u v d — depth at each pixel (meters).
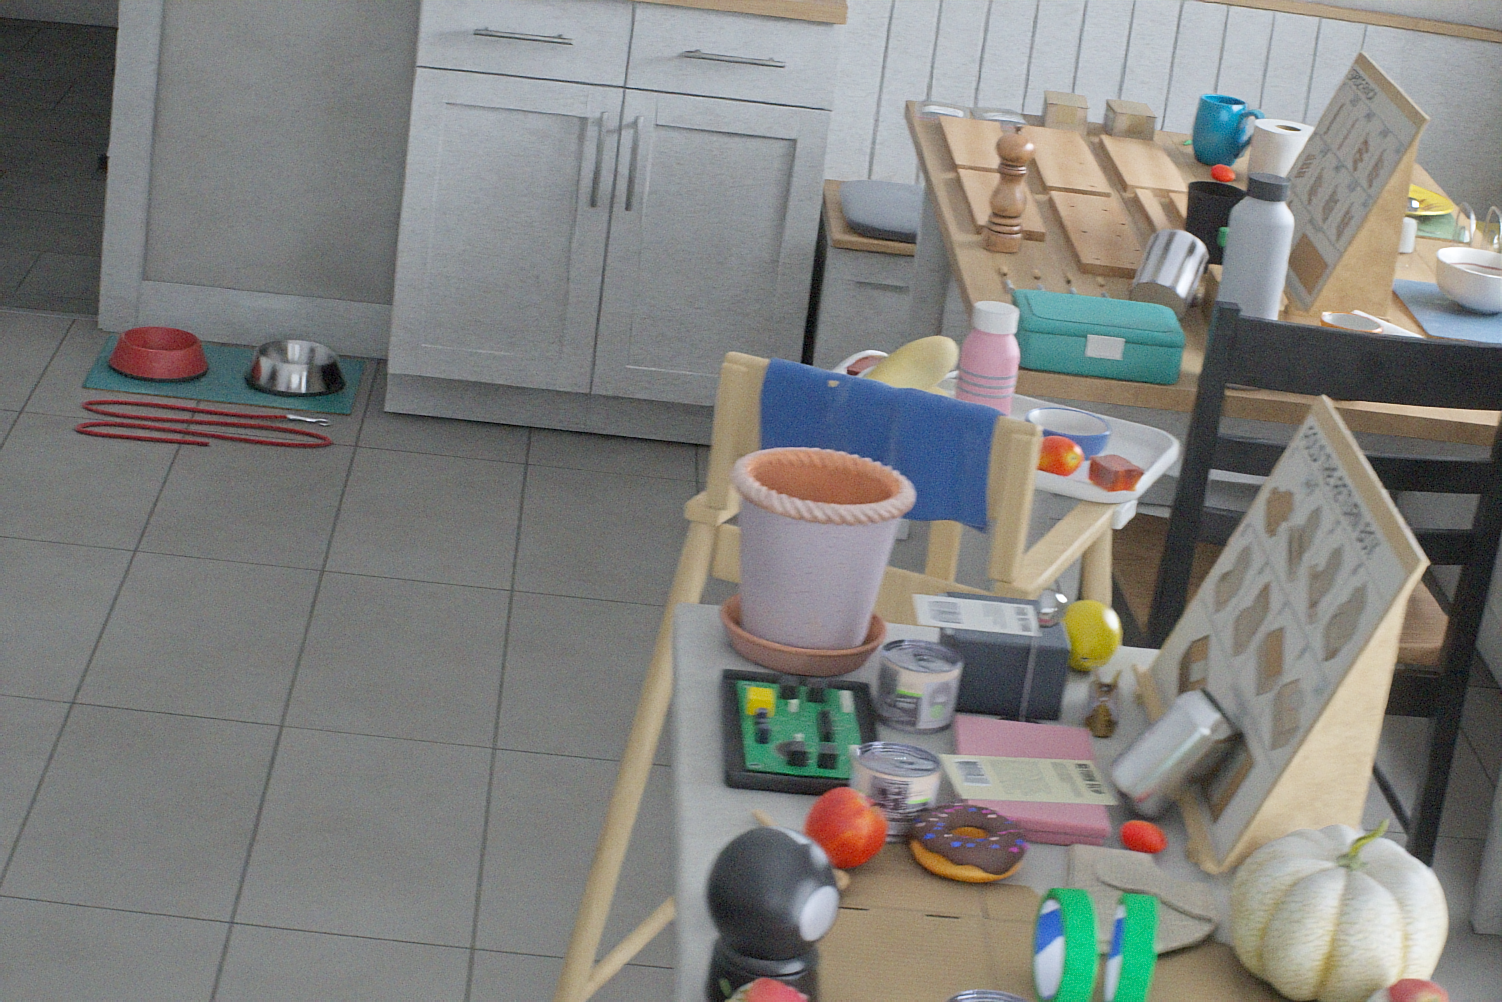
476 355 5.774
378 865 4.182
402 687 4.733
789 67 5.616
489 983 3.923
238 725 4.531
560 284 5.744
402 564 5.192
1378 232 4.408
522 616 5.050
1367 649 2.649
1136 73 6.030
